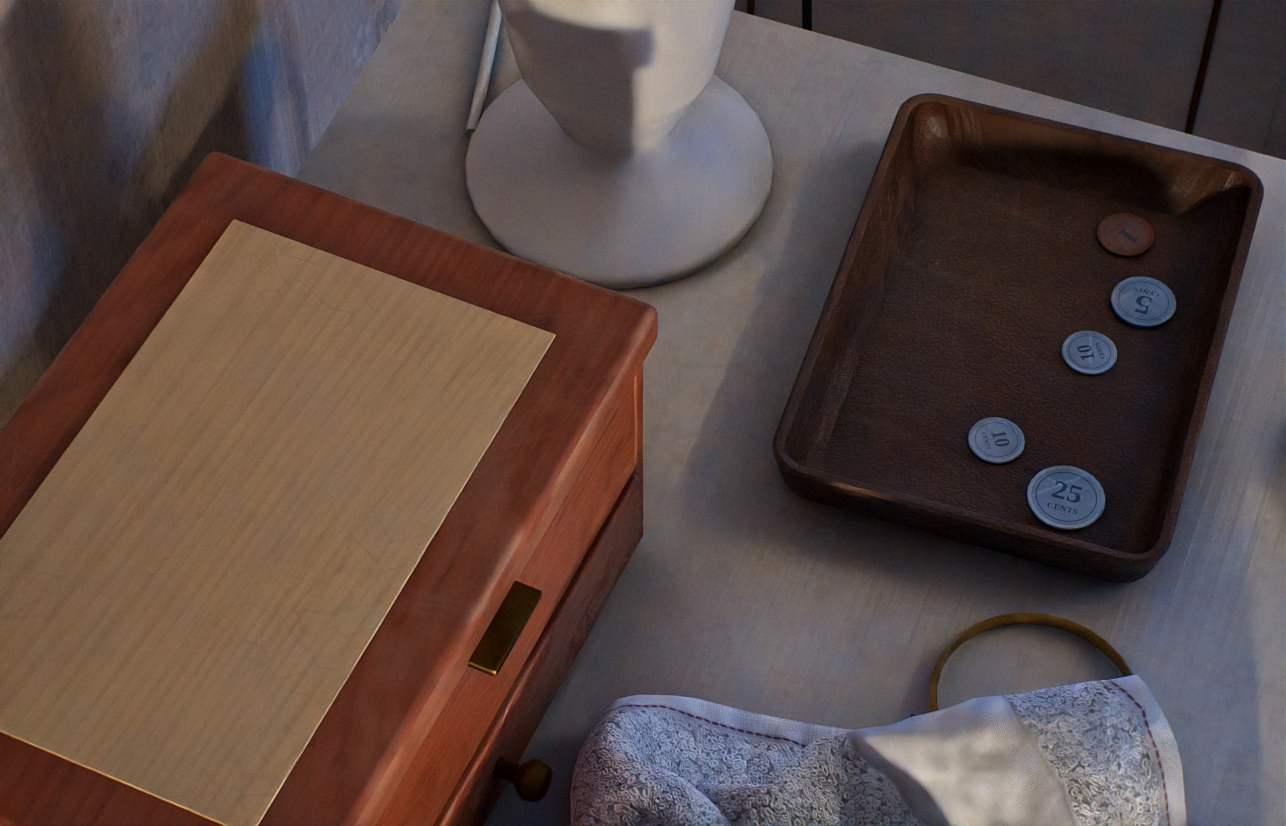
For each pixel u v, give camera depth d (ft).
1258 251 3.022
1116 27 4.922
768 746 2.627
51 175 2.991
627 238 2.984
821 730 2.633
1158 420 2.865
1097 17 4.918
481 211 3.037
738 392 2.909
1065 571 2.768
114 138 3.126
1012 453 2.836
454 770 2.424
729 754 2.618
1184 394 2.870
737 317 2.971
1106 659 2.705
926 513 2.736
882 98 3.167
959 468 2.830
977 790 2.479
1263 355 2.934
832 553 2.783
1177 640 2.717
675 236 2.991
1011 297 2.968
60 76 2.951
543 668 2.562
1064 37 4.981
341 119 3.153
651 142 2.964
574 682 2.693
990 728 2.478
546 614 2.534
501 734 2.503
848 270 2.918
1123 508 2.798
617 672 2.699
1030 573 2.767
